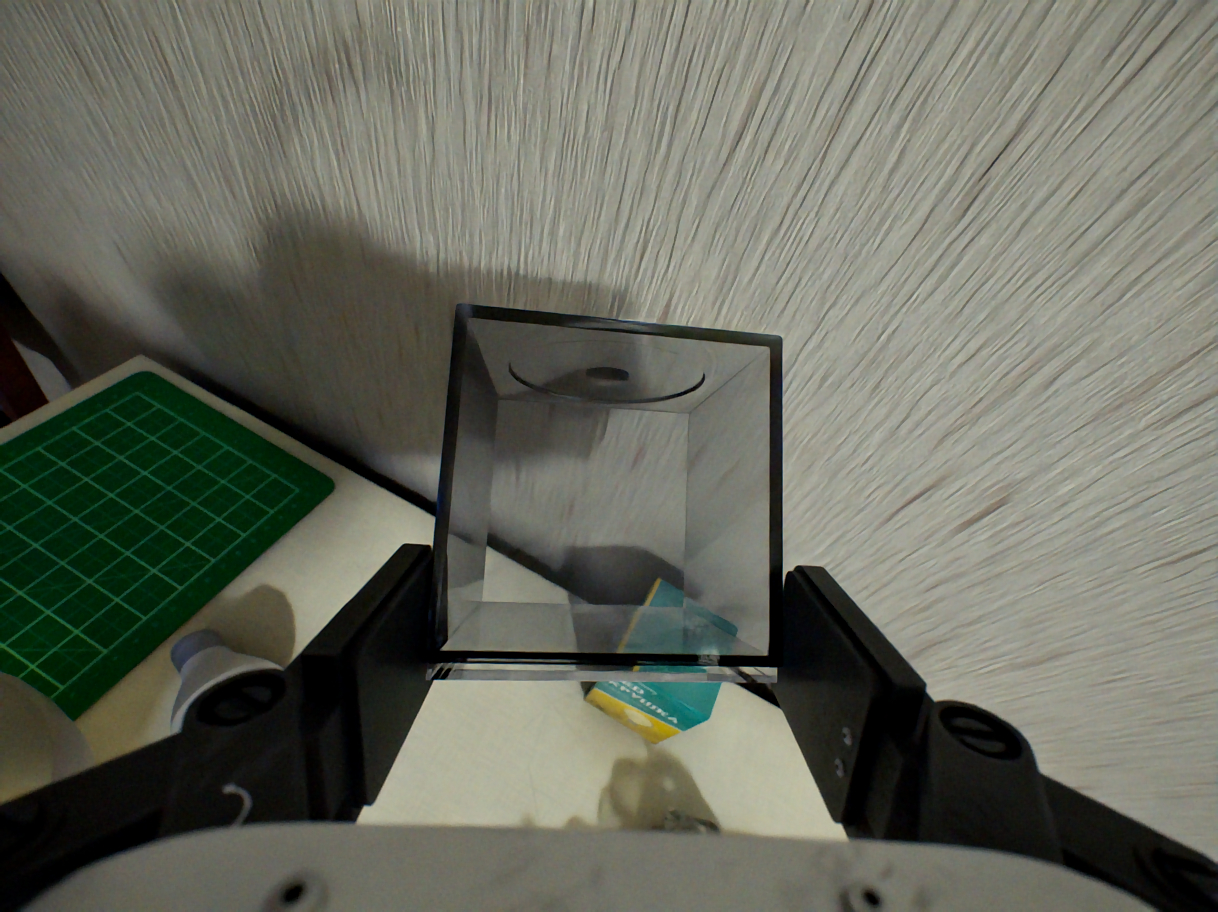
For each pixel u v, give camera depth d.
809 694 0.096
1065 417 0.178
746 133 0.161
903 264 0.167
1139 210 0.134
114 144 0.302
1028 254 0.151
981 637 0.275
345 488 0.431
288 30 0.203
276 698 0.068
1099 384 0.167
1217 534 0.184
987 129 0.136
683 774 0.359
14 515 0.361
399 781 0.322
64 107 0.298
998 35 0.124
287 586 0.375
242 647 0.346
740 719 0.390
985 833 0.054
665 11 0.148
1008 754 0.067
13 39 0.276
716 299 0.204
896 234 0.162
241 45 0.217
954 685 0.316
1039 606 0.243
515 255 0.232
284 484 0.418
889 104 0.141
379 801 0.314
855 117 0.146
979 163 0.142
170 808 0.050
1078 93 0.125
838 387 0.208
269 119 0.239
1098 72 0.121
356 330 0.328
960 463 0.208
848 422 0.218
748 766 0.372
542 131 0.188
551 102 0.179
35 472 0.381
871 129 0.147
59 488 0.378
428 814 0.315
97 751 0.299
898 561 0.262
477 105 0.191
